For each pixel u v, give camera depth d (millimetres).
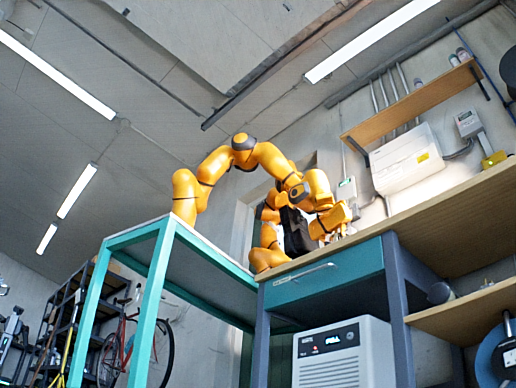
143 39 2410
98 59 2504
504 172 895
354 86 2615
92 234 4541
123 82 2698
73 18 2186
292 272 1296
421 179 1796
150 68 2614
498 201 992
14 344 4443
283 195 1783
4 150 3246
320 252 1227
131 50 2474
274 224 2239
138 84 2724
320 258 1237
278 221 2247
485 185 937
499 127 1600
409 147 1830
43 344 3852
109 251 1286
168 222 1135
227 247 2762
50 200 3966
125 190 3774
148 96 2823
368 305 1281
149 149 3295
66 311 4043
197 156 3370
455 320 907
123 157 3374
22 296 5370
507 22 1869
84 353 1003
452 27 2190
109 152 3318
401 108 1936
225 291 1602
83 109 2886
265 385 1130
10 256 5478
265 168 1632
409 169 1761
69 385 899
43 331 5413
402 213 1070
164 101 2870
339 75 2693
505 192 960
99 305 3609
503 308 869
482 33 1990
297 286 1241
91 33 2313
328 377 1038
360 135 2095
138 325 912
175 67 2620
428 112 2007
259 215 2210
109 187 3739
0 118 2879
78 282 4059
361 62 2598
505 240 1166
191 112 2967
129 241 1223
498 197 978
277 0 2070
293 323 1393
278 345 2121
